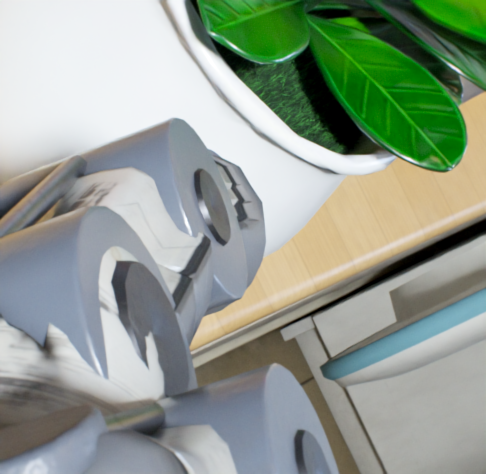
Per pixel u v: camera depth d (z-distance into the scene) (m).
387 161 0.239
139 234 0.112
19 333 0.085
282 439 0.083
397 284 1.494
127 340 0.089
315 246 0.319
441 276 0.715
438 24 0.209
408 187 0.362
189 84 0.220
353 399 1.562
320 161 0.225
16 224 0.103
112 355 0.087
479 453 1.481
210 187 0.127
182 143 0.125
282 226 0.246
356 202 0.340
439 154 0.224
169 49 0.219
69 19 0.225
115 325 0.089
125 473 0.063
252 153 0.226
